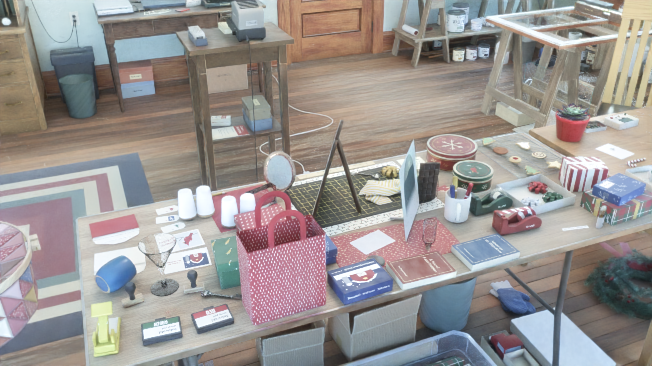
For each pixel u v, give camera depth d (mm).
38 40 4974
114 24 4509
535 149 2435
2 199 3622
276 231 1592
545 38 3951
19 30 4162
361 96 5099
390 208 2073
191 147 4248
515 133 2617
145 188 3726
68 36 5046
